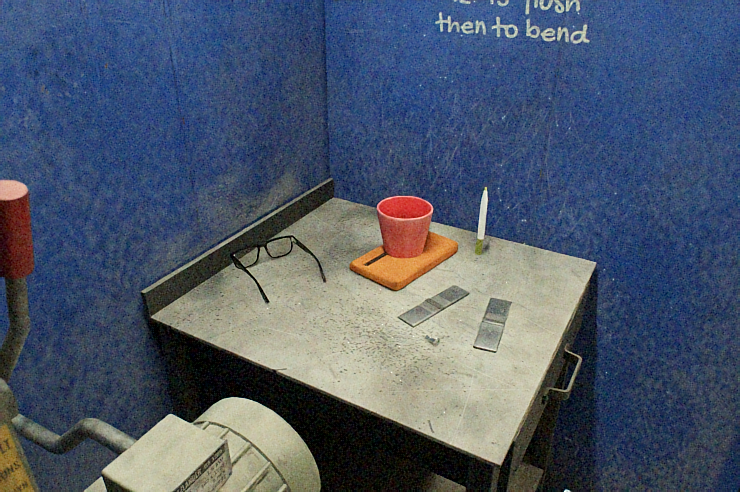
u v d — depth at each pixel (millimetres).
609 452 1396
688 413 1250
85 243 906
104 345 987
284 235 1296
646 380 1267
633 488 1405
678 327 1181
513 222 1267
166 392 1149
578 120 1108
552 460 1495
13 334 389
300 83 1279
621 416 1337
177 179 1038
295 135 1309
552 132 1142
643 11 981
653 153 1066
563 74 1087
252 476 630
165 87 966
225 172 1141
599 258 1203
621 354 1270
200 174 1084
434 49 1191
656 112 1035
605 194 1141
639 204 1117
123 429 1073
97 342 973
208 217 1131
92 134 871
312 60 1296
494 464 757
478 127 1215
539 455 1434
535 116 1146
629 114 1059
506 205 1258
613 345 1271
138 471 560
